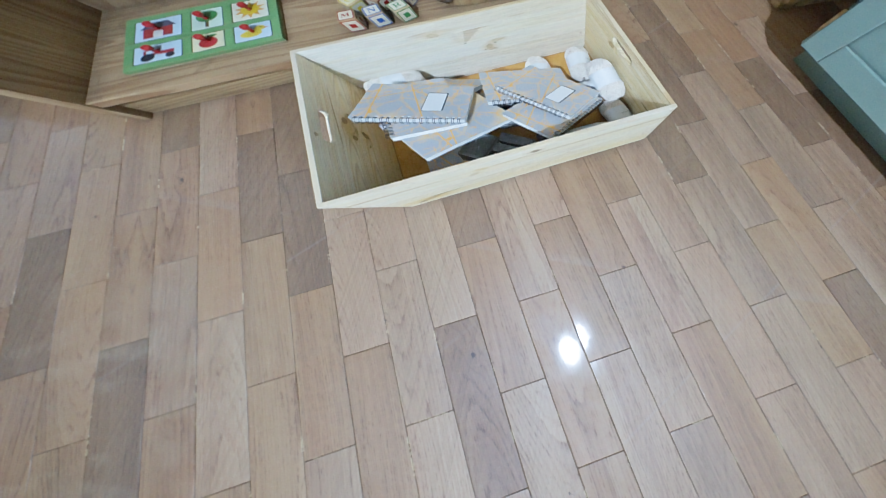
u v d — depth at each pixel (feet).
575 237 1.556
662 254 1.526
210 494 1.179
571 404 1.291
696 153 1.738
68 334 1.381
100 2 1.760
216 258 1.509
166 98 1.734
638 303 1.440
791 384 1.322
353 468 1.209
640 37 2.066
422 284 1.469
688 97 1.883
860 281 1.482
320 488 1.185
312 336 1.382
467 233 1.561
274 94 1.878
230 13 1.755
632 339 1.383
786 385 1.320
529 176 1.681
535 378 1.325
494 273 1.488
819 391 1.312
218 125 1.794
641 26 2.110
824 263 1.513
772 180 1.678
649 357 1.357
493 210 1.607
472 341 1.378
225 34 1.695
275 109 1.837
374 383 1.316
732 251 1.533
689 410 1.285
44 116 1.812
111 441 1.237
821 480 1.201
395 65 1.568
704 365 1.346
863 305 1.441
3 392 1.298
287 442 1.239
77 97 1.545
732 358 1.358
